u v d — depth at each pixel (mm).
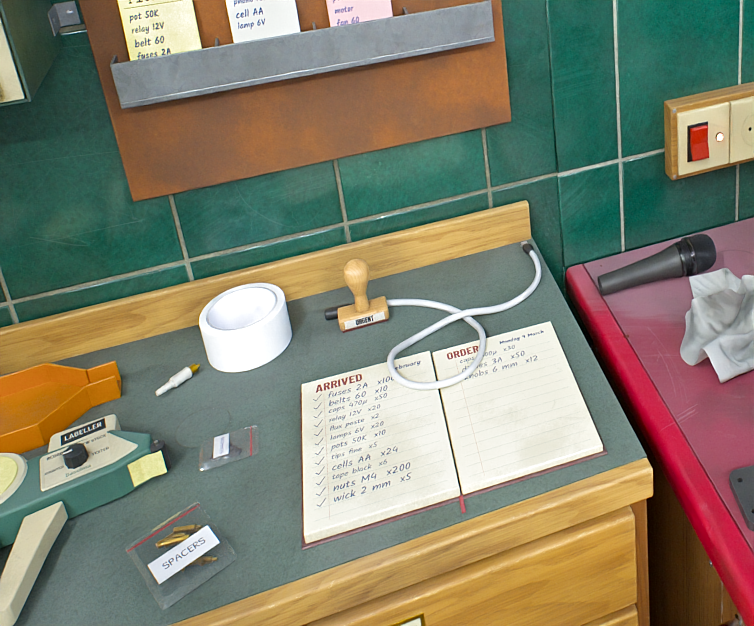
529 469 873
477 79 1142
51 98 983
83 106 997
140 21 965
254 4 1002
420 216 1198
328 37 1023
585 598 900
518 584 859
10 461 872
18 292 1041
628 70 1232
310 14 1037
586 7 1176
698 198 1354
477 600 846
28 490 843
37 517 824
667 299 1227
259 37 1009
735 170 1361
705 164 1294
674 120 1256
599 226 1305
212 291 1110
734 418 1023
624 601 923
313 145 1093
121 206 1050
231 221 1104
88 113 1002
